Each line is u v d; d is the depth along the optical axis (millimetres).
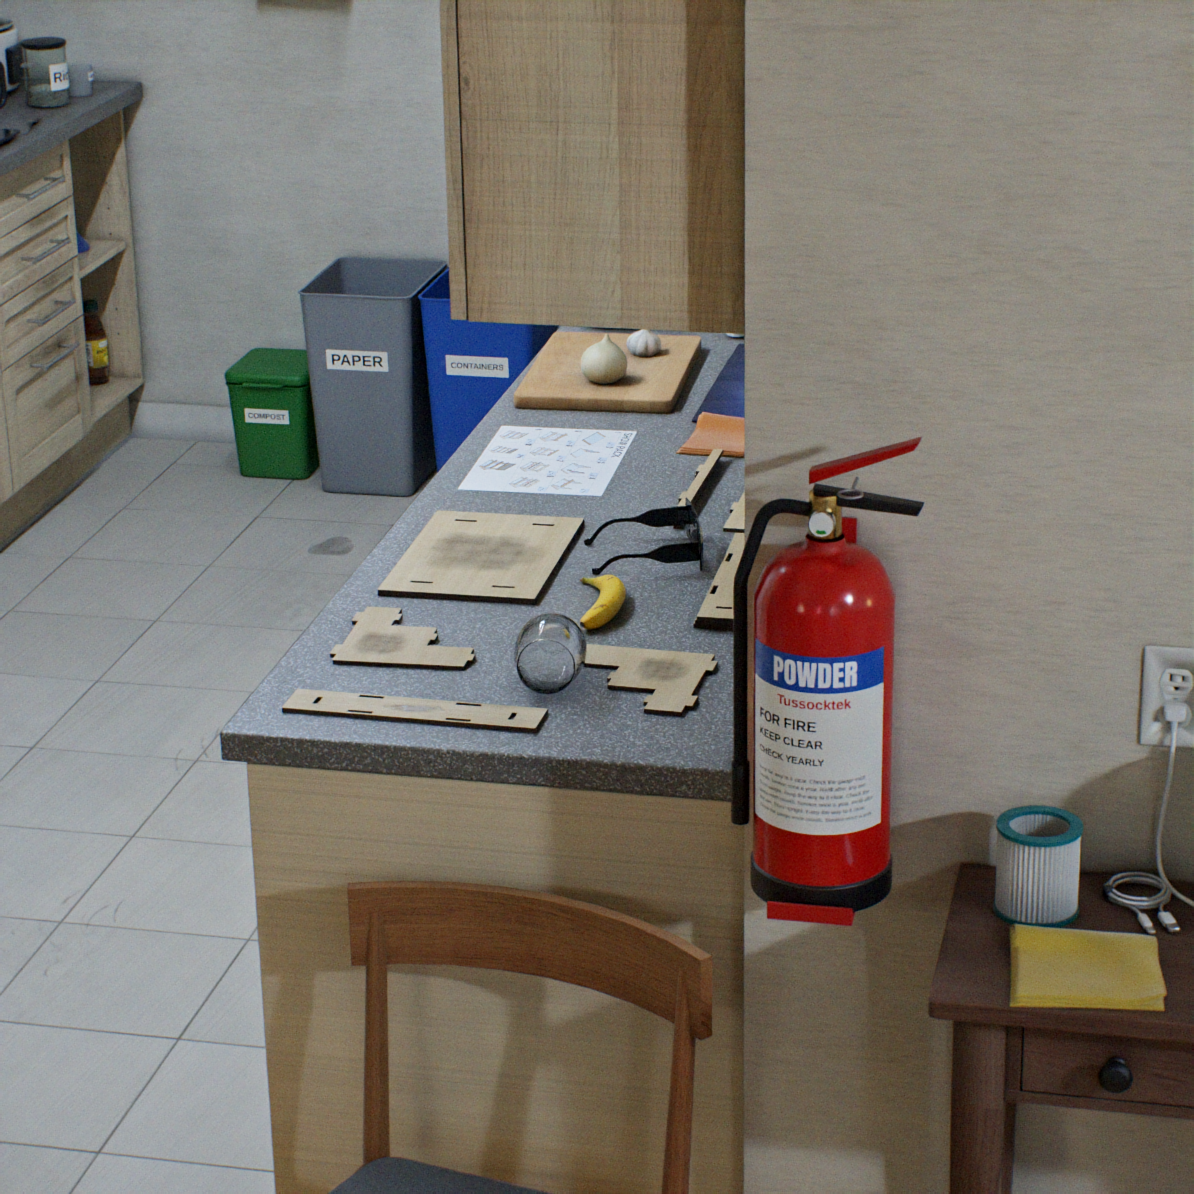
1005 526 3021
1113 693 3062
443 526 3990
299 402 6921
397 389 6768
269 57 6906
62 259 6669
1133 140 2848
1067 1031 2901
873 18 2861
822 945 3245
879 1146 3323
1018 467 2995
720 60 2962
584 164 3033
